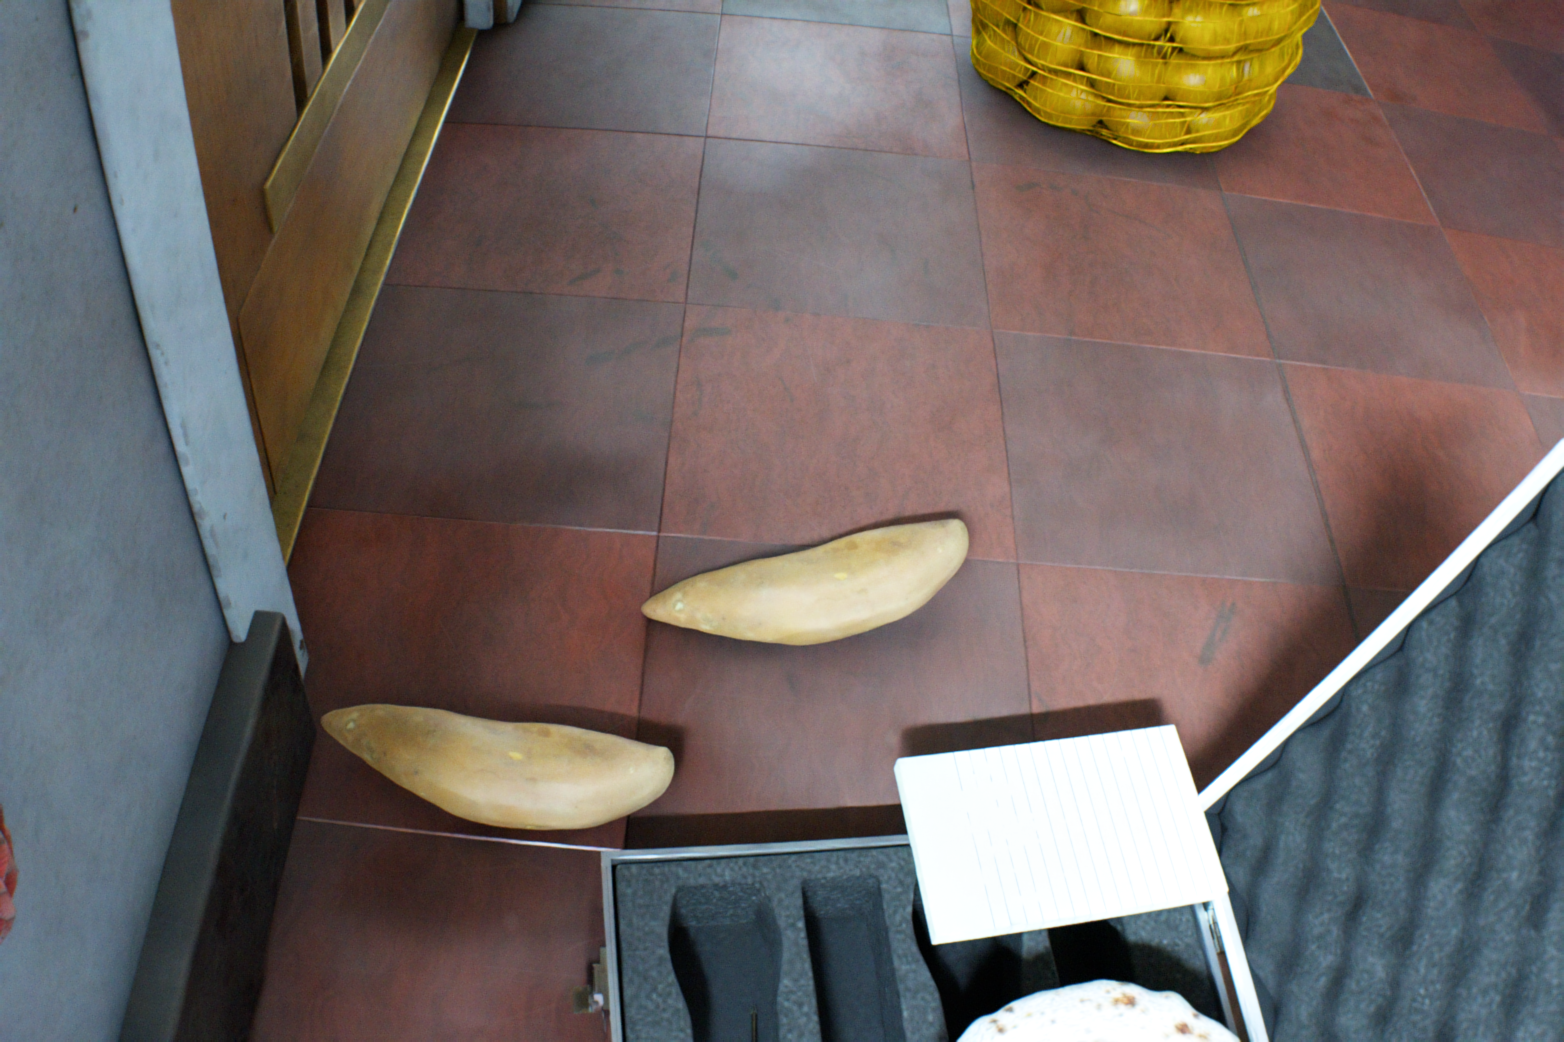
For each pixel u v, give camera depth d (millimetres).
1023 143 1273
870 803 811
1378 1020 599
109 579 557
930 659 881
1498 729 577
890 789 818
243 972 679
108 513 552
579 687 852
